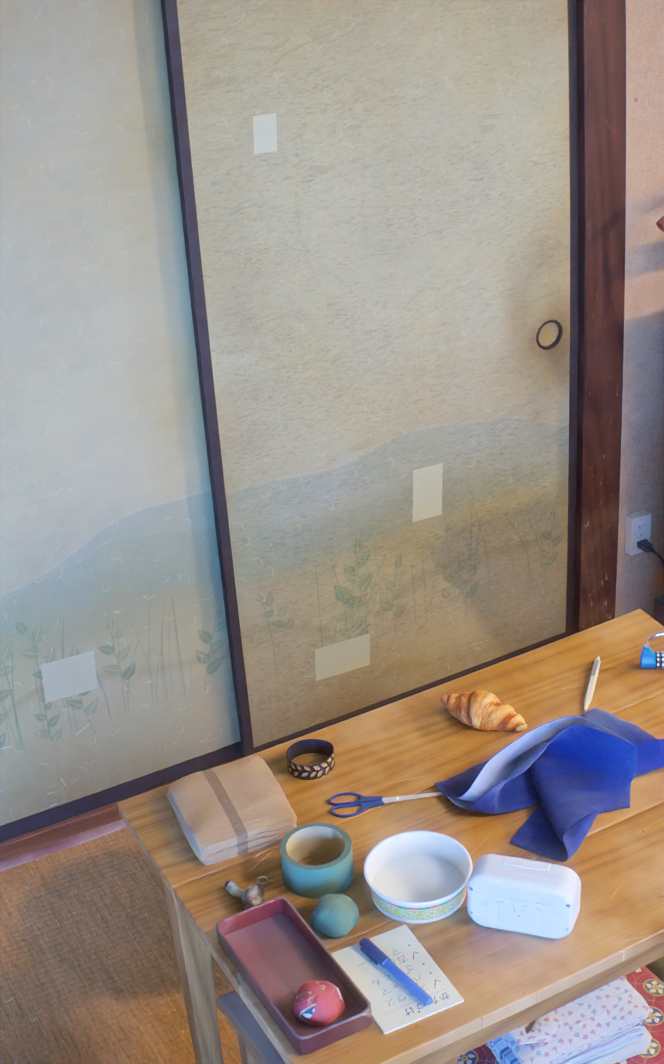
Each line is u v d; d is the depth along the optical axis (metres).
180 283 2.775
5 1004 2.716
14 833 3.121
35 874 3.025
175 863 2.016
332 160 2.773
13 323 2.650
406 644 3.368
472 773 2.141
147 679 3.118
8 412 2.719
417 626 3.361
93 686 3.061
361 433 3.068
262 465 2.988
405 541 3.242
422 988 1.794
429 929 1.886
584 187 3.045
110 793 3.196
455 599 3.381
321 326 2.917
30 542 2.854
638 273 3.221
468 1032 1.752
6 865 3.048
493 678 2.336
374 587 3.255
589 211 3.074
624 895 1.914
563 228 3.090
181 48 2.539
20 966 2.802
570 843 1.976
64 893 2.975
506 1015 1.773
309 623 3.212
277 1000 1.790
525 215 3.031
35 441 2.770
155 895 2.962
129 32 2.518
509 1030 1.848
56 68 2.485
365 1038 1.736
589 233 3.098
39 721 3.034
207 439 2.912
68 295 2.678
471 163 2.918
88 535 2.908
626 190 3.111
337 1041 1.734
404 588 3.296
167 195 2.686
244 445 2.949
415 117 2.816
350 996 1.790
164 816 2.100
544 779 2.080
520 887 1.825
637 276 3.223
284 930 1.893
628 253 3.185
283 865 1.954
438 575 3.327
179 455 2.930
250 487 2.997
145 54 2.549
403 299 2.979
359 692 3.362
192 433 2.923
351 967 1.831
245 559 3.064
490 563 3.385
